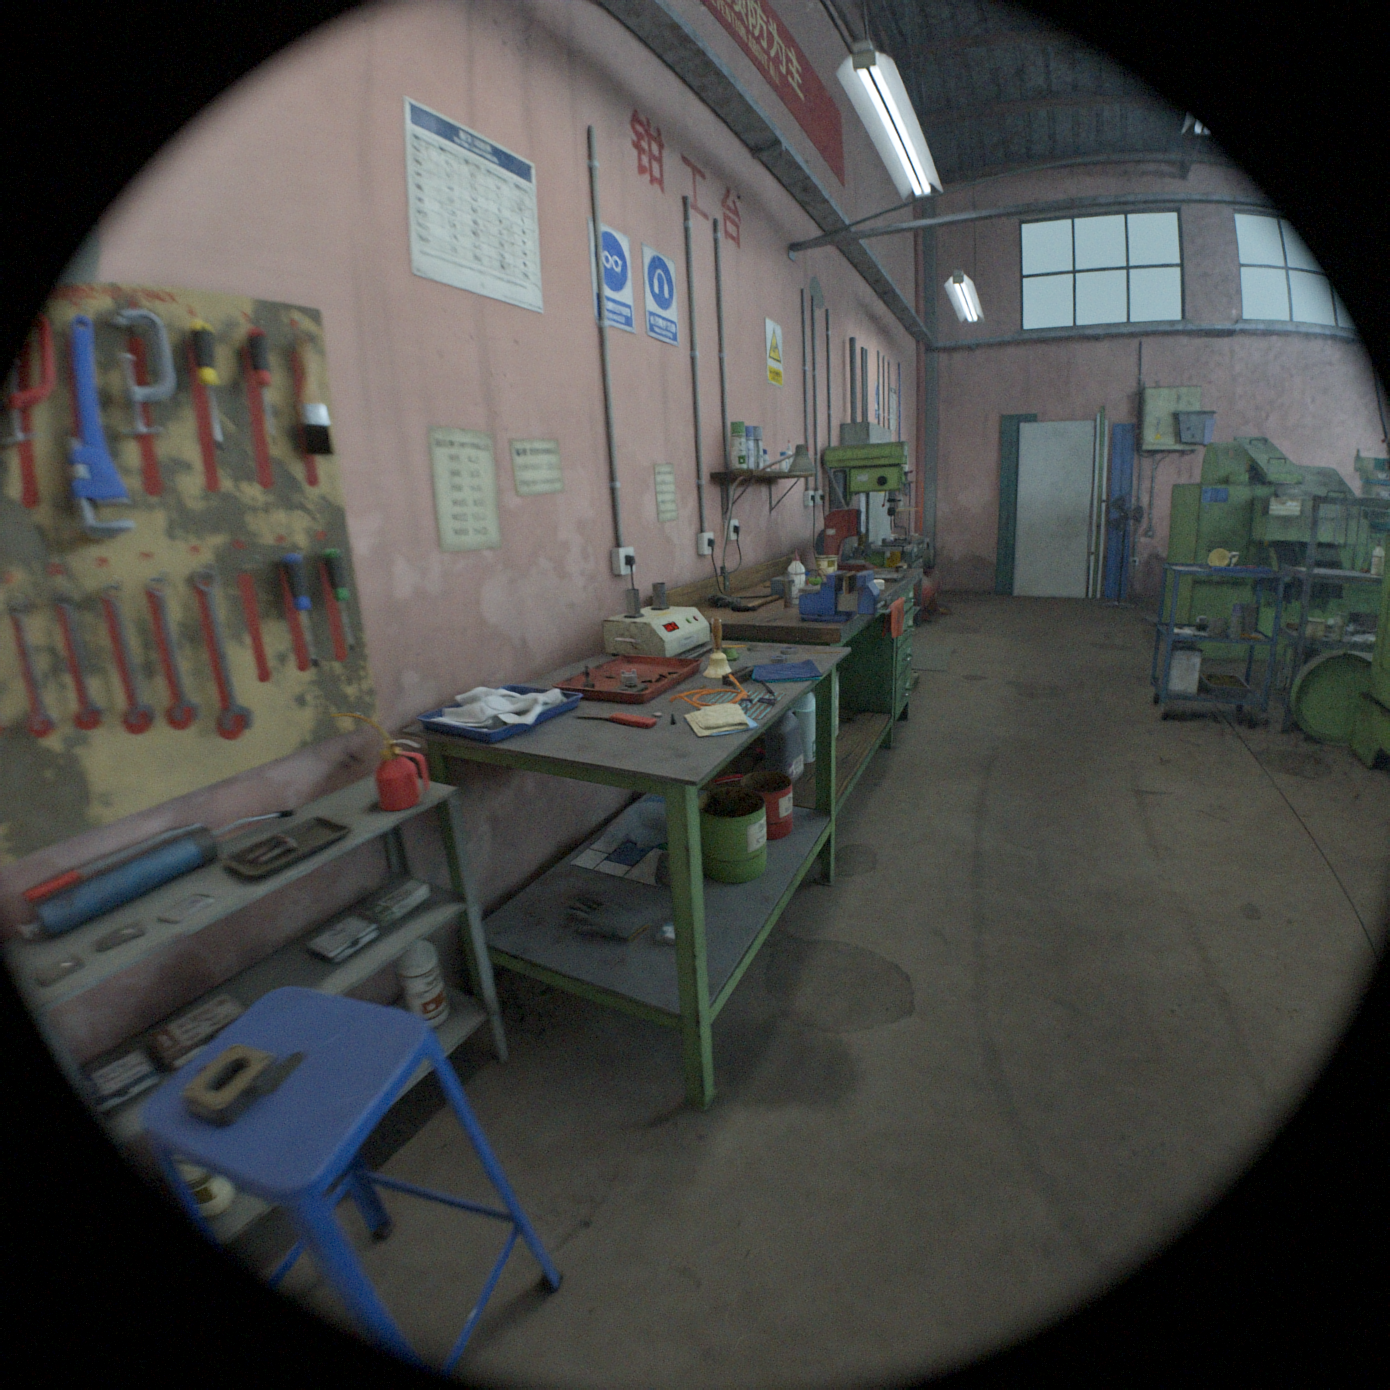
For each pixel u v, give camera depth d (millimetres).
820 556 3340
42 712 799
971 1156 1170
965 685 4237
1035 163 6430
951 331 7461
